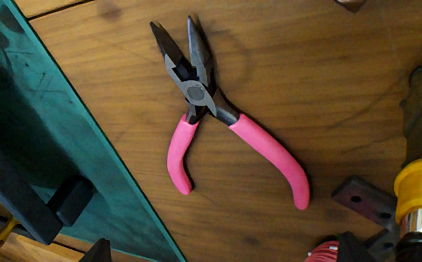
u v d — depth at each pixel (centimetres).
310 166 15.5
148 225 29.1
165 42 16.3
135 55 18.7
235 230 22.5
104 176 28.2
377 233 14.5
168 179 23.7
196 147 20.1
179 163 20.7
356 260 6.4
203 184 21.7
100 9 18.2
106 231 35.0
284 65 13.6
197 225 25.0
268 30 13.2
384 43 10.1
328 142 14.1
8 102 29.8
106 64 20.5
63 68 23.1
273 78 14.3
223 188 20.7
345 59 11.6
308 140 14.8
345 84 12.1
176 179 21.6
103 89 22.0
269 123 15.8
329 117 13.4
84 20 19.4
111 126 23.9
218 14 14.3
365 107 11.9
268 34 13.3
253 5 13.0
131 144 23.8
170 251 29.8
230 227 22.7
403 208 6.9
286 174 15.7
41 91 25.9
